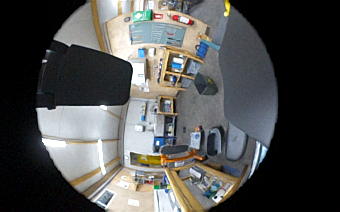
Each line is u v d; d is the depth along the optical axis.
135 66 1.418
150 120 3.039
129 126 2.794
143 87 2.688
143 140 2.556
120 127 2.698
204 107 1.088
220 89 0.635
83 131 0.538
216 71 0.670
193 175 0.234
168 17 0.346
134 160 2.655
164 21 0.459
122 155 1.924
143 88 2.751
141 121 2.977
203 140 0.828
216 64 0.618
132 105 3.300
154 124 2.950
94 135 0.916
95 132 1.002
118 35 0.660
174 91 2.777
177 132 2.356
